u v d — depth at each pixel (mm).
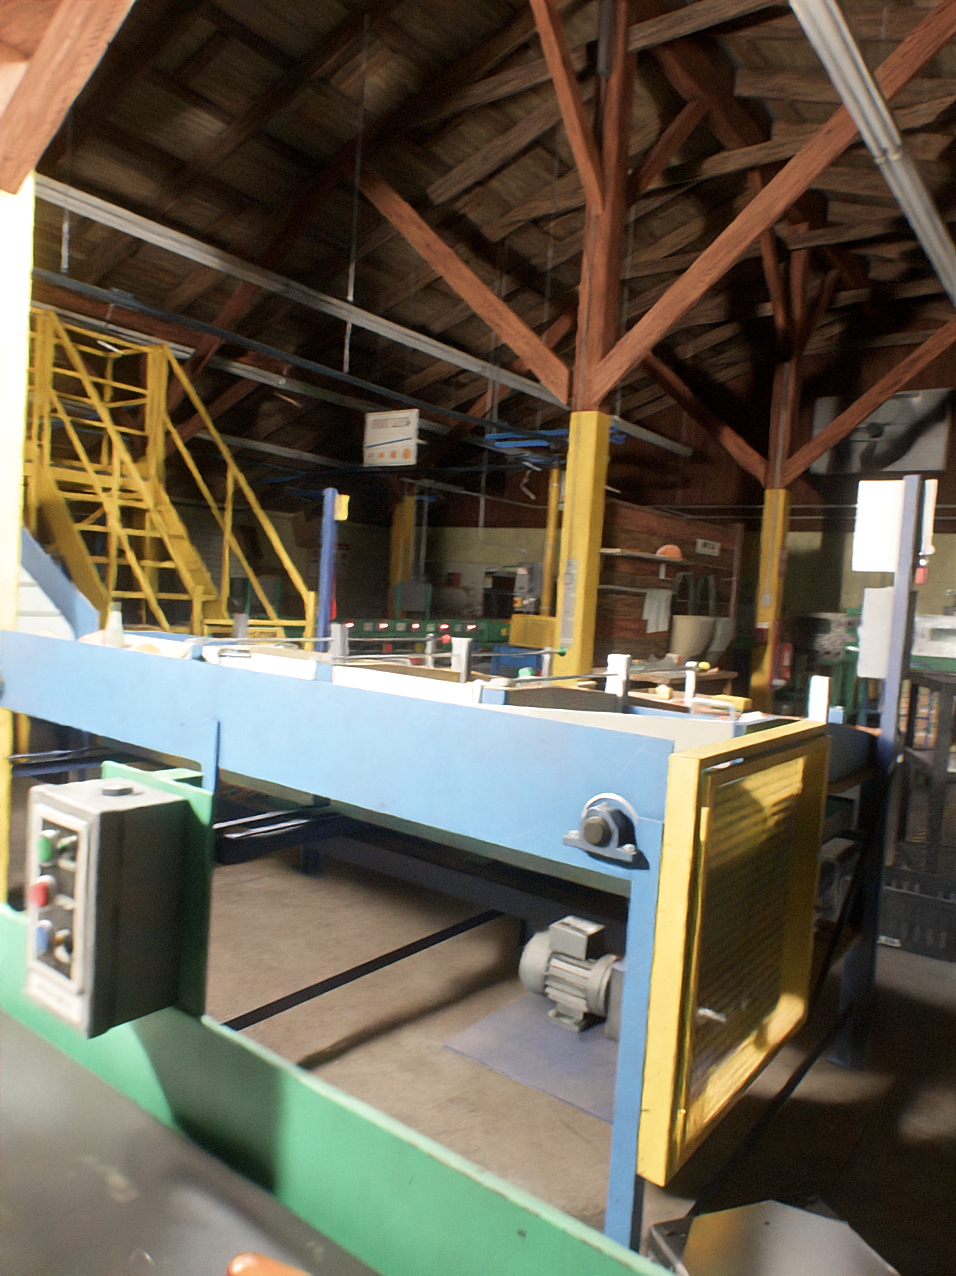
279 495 13866
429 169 7361
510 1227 604
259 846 2194
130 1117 824
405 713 1722
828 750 1880
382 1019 2674
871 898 2542
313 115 6534
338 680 2333
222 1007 2681
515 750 1567
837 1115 2325
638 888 1407
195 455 12229
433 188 7480
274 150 6753
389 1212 671
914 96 6039
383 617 11555
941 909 3438
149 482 6194
